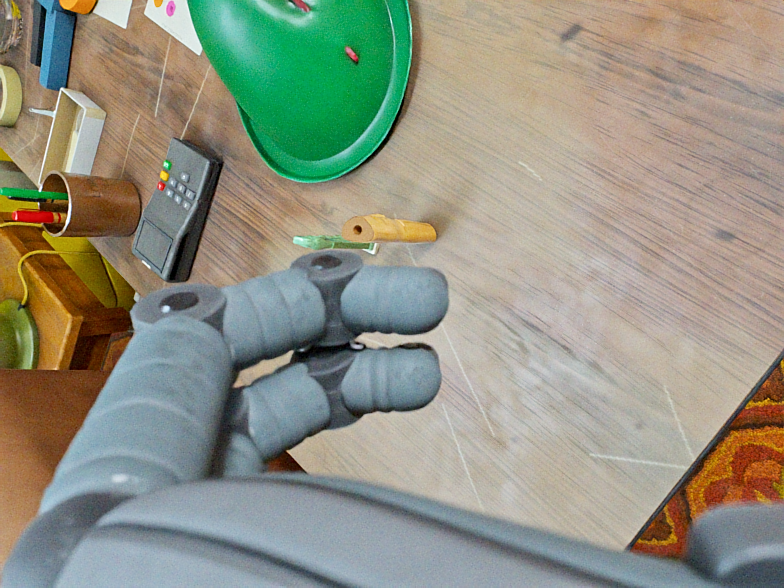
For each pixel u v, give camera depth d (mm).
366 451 603
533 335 495
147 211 740
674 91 425
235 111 688
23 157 985
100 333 1067
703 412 425
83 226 748
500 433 517
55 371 724
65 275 1136
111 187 773
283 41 514
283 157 639
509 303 506
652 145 436
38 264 1054
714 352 419
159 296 91
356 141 584
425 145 545
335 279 95
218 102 704
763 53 394
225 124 699
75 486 56
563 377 482
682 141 424
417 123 549
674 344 434
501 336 512
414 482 571
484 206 515
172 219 718
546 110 479
